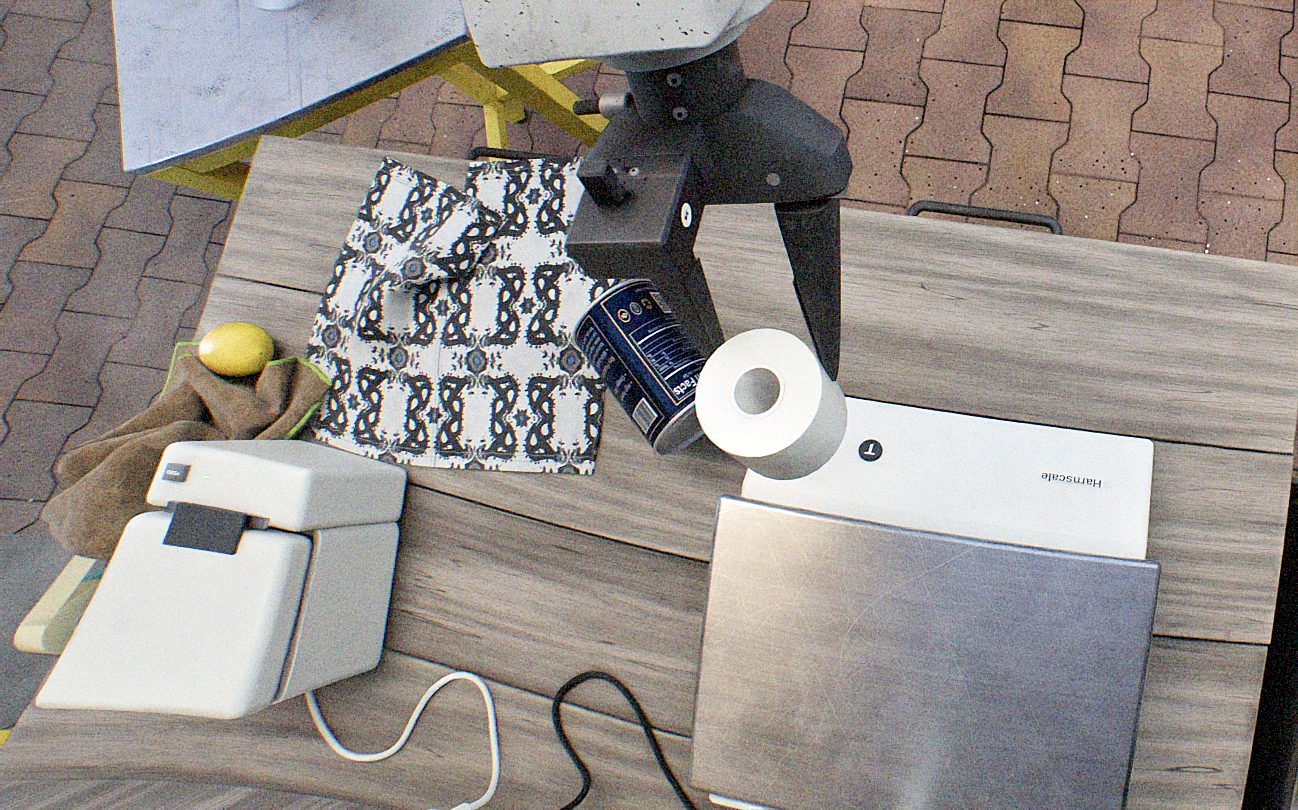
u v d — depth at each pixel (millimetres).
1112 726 581
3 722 1453
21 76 1746
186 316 1625
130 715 657
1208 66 1760
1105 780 573
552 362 727
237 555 559
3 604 1497
